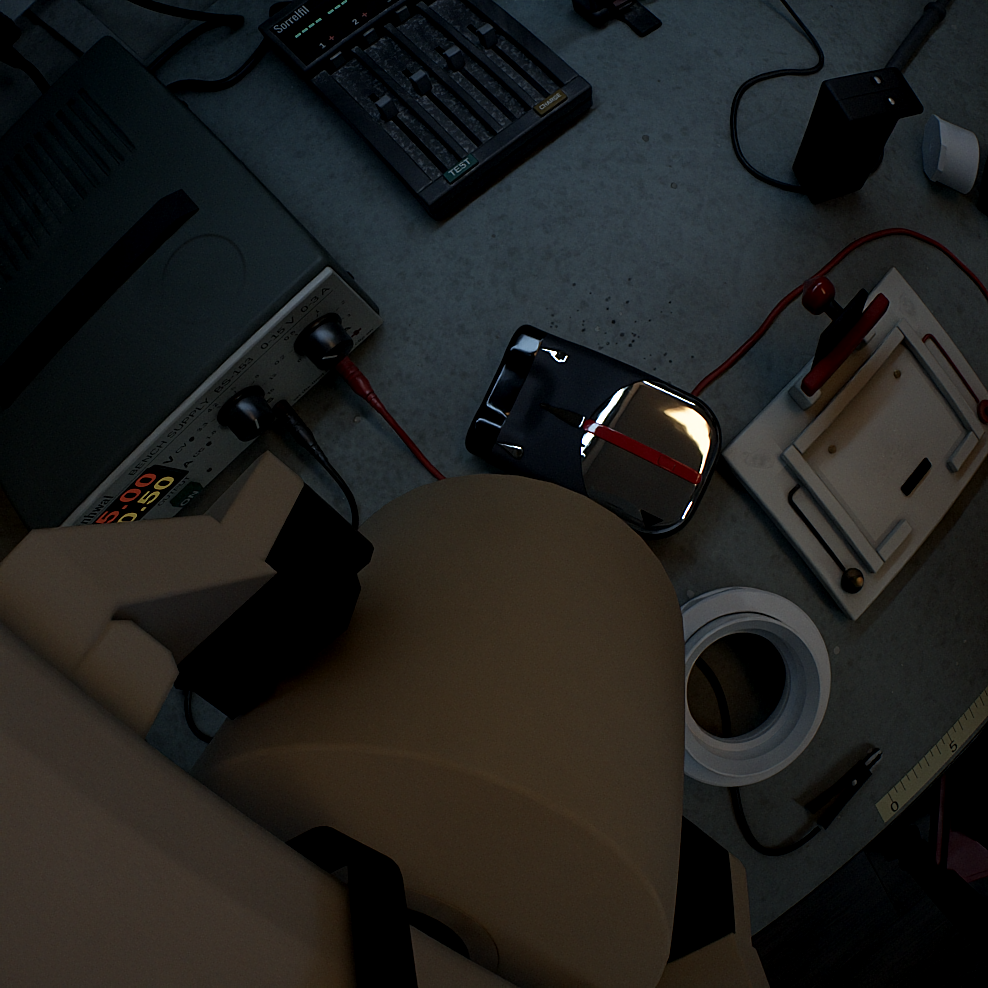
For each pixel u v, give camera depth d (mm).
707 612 367
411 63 456
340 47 452
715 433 380
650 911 68
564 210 443
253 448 488
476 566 95
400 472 462
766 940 1043
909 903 963
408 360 464
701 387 414
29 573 53
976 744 785
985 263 360
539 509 108
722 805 399
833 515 370
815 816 381
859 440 374
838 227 394
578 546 102
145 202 403
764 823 390
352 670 80
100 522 427
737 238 413
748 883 389
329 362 412
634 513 390
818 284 324
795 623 354
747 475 393
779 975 1026
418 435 460
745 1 410
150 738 498
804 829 382
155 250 399
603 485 395
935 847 799
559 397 408
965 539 363
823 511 379
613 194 435
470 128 444
